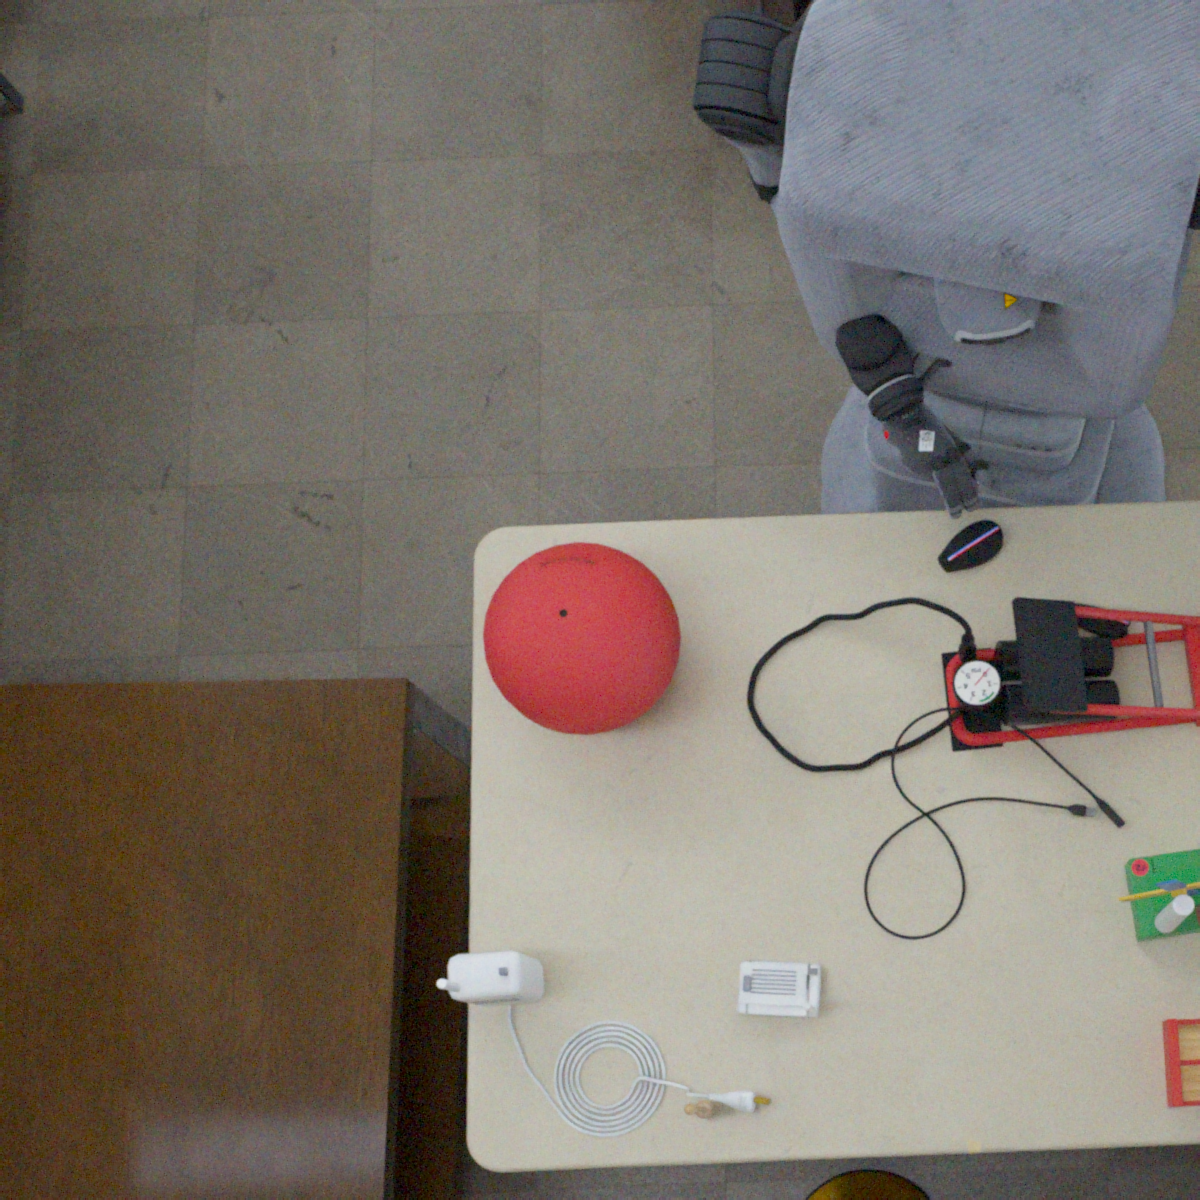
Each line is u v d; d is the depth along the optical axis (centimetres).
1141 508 176.3
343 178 265.1
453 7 270.7
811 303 162.9
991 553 174.1
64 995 197.0
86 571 253.2
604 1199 235.9
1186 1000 166.8
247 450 256.8
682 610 174.4
